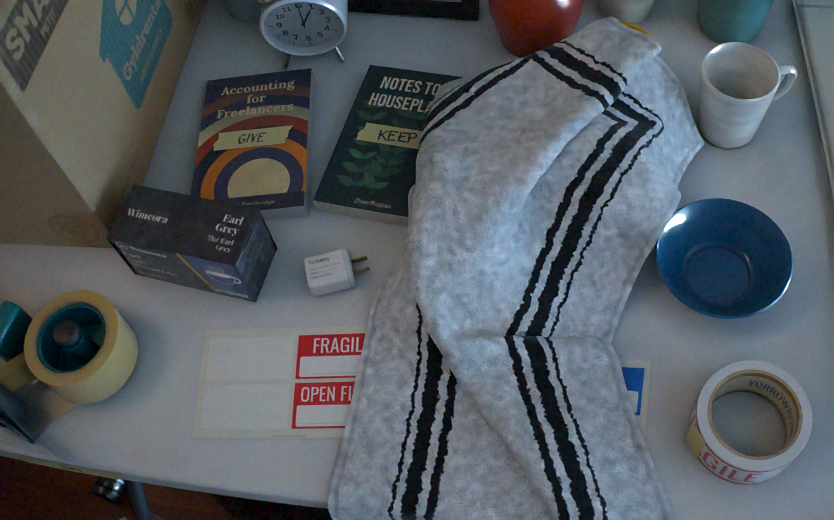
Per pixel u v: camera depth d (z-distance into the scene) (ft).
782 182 2.922
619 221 2.556
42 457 2.440
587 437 2.390
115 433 2.481
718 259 2.733
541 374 2.479
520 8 3.034
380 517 2.367
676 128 2.884
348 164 2.951
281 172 2.942
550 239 2.633
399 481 2.373
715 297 2.657
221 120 3.085
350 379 2.569
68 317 2.578
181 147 3.103
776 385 2.382
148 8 2.987
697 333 2.619
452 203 2.560
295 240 2.859
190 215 2.631
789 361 2.551
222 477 2.403
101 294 2.760
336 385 2.558
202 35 3.430
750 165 2.967
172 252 2.563
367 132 3.020
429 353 2.567
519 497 2.338
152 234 2.598
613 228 2.574
